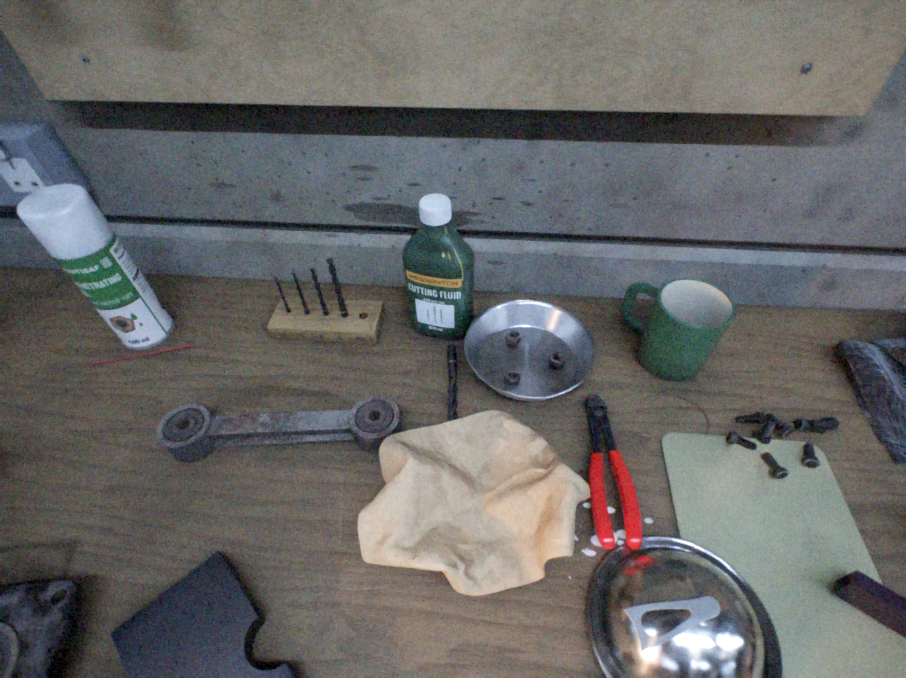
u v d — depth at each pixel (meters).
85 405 0.563
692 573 0.380
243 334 0.632
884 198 0.525
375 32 0.421
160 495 0.488
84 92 0.488
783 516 0.457
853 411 0.534
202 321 0.650
